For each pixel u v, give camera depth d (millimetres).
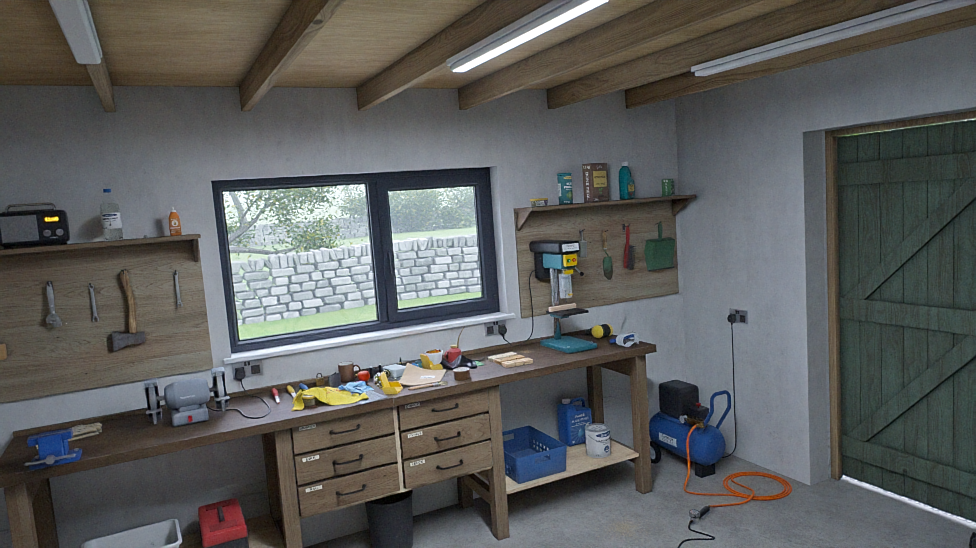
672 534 3515
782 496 3825
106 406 3198
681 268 4719
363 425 3194
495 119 4005
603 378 4482
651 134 4526
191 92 3272
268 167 3452
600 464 3868
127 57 2616
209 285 3365
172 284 3274
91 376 3147
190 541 3293
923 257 3450
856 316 3796
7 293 2982
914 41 3151
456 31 2438
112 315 3169
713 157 4342
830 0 2413
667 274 4644
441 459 3386
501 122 4024
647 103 4229
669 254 4556
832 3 2408
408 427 3296
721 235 4356
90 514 3198
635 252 4509
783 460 4112
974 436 3327
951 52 3014
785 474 4111
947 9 2096
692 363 4732
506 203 4074
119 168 3158
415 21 2403
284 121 3472
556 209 4213
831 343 3928
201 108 3296
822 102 3609
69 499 3156
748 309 4225
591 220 4335
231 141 3366
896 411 3649
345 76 3294
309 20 1911
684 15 2244
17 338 3009
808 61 3186
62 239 2957
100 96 2732
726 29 2847
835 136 3807
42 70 2725
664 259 4550
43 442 2563
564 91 3973
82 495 3178
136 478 3276
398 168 3759
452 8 2276
